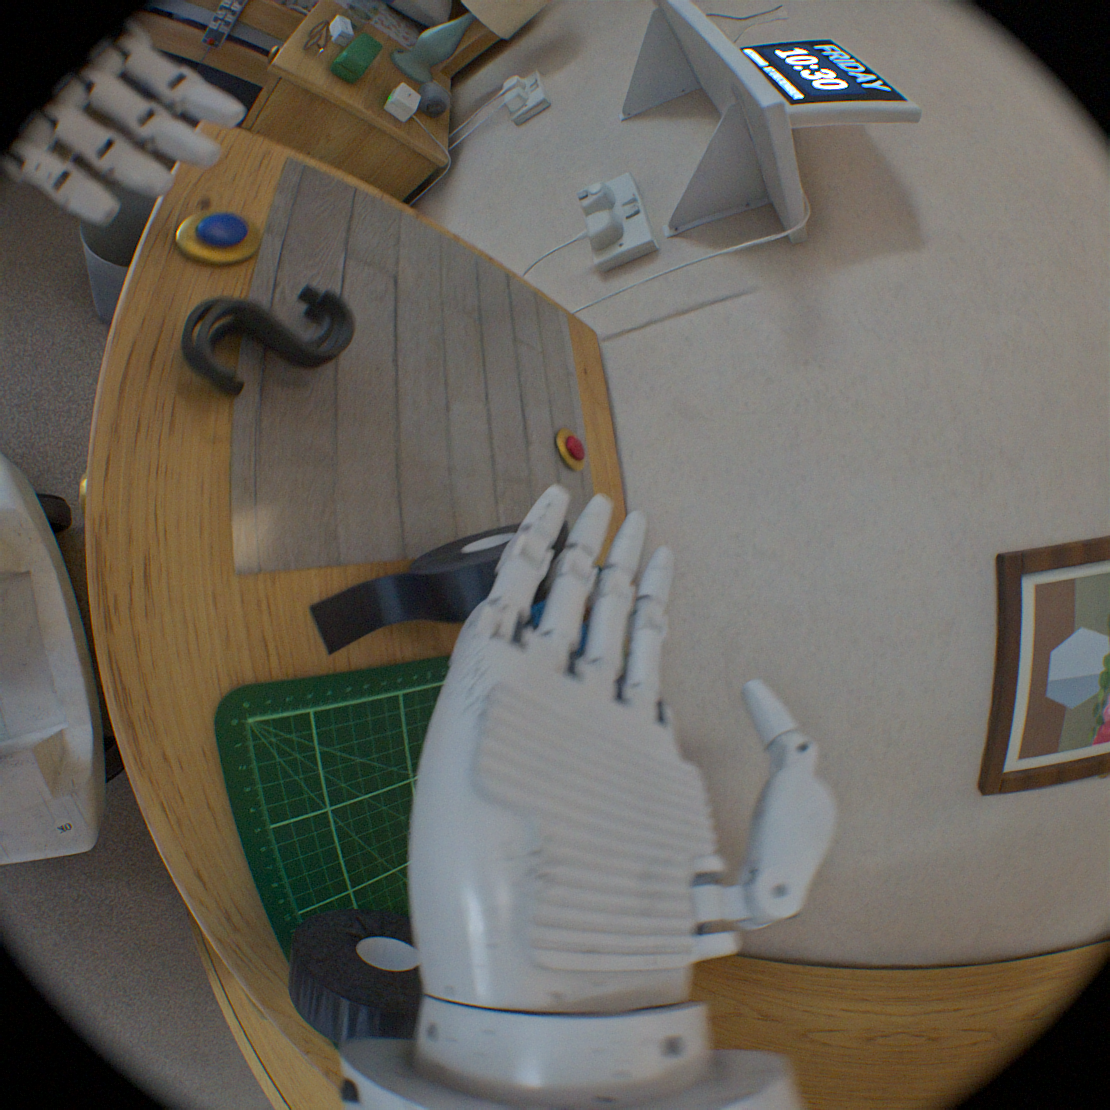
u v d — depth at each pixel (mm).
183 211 99
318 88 330
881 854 299
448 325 251
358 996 76
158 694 100
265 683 136
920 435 288
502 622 114
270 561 148
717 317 395
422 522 222
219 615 126
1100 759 142
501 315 303
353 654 177
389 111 451
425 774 72
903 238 259
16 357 288
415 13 447
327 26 272
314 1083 158
